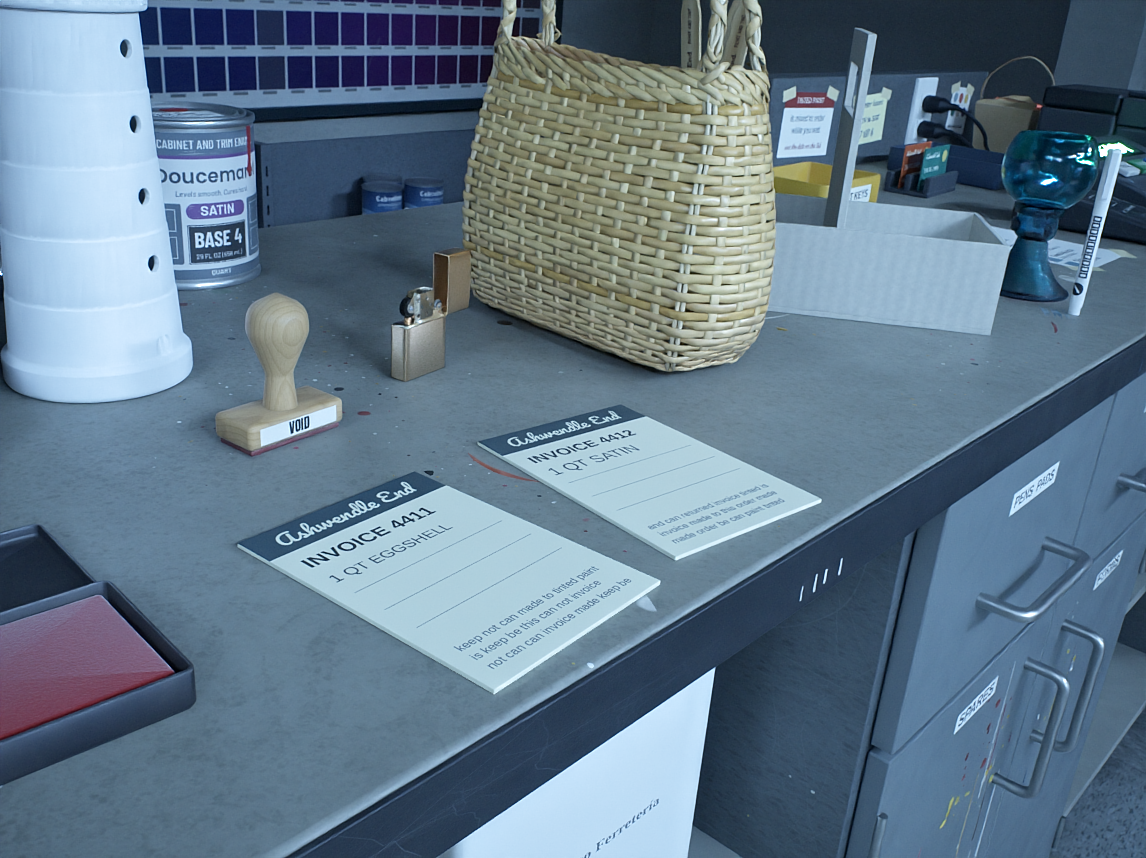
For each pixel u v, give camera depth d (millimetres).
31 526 453
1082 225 1233
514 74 725
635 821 747
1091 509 974
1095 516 995
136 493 504
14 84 543
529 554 472
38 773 332
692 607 448
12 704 339
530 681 392
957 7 3147
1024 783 1141
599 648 414
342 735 358
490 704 378
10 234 574
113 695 348
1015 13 3045
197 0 2594
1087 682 1031
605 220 675
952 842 978
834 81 1504
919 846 894
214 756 344
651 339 678
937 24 3198
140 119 576
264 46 2760
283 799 329
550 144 704
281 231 994
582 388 672
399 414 613
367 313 783
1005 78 3106
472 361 703
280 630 411
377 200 2841
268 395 561
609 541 493
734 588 465
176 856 306
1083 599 1070
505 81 736
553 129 703
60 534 465
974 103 1865
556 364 709
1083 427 864
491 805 376
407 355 653
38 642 370
